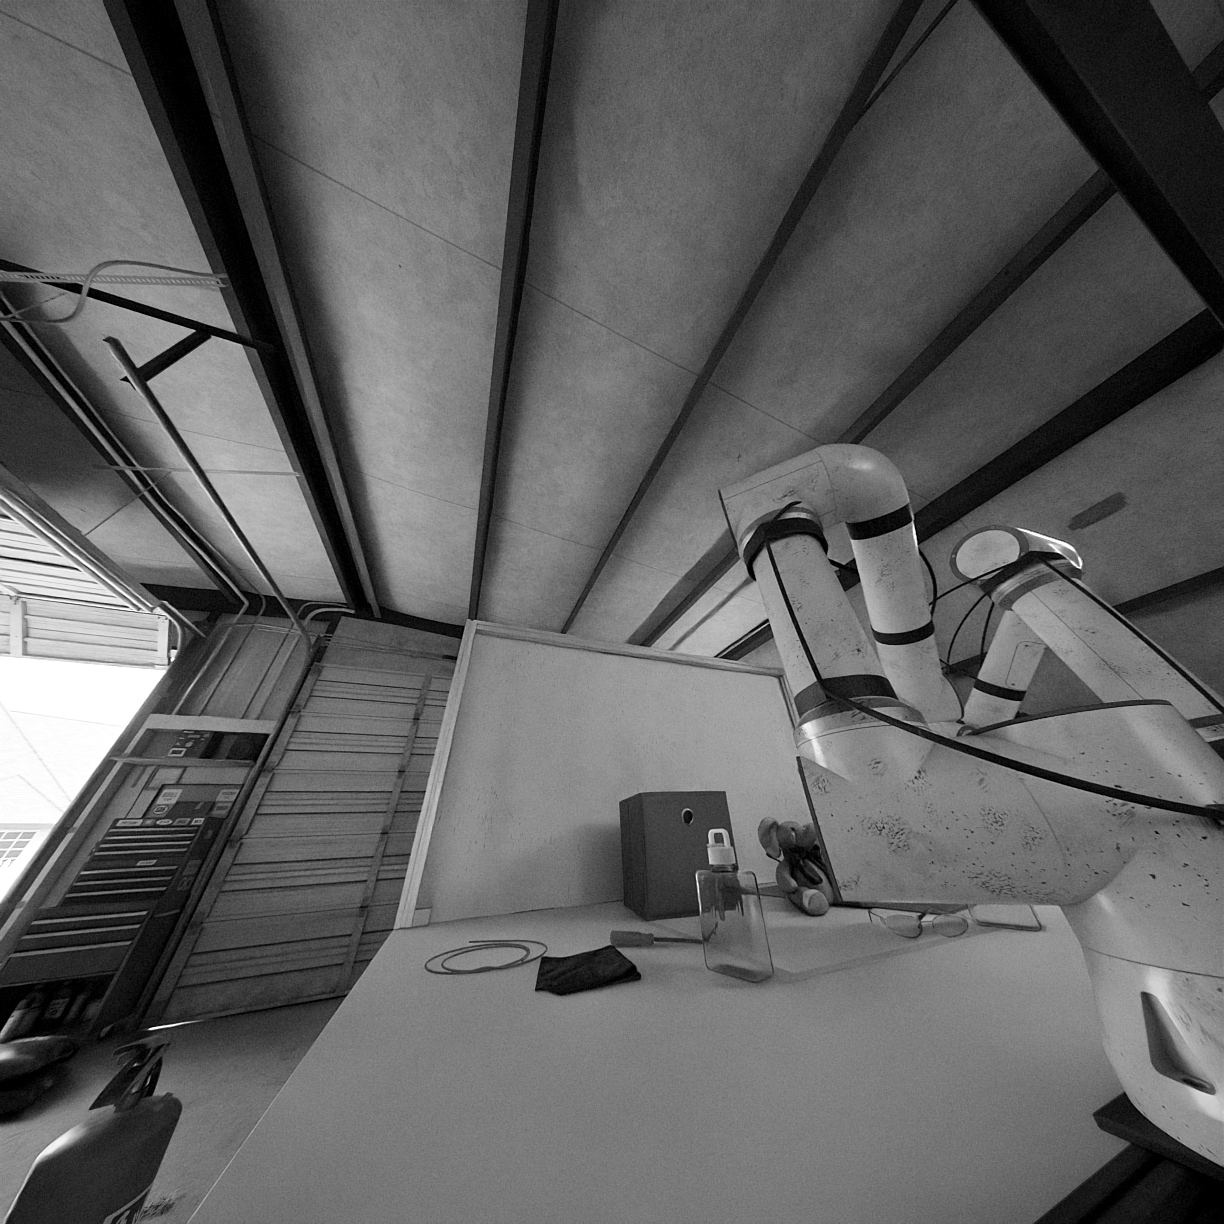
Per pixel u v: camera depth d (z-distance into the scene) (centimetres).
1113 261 194.3
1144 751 22.3
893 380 249.0
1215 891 19.1
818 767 31.3
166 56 150.3
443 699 462.6
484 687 132.5
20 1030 231.8
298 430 285.2
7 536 271.0
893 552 49.3
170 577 409.1
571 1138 23.9
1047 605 58.8
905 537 48.6
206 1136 160.2
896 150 166.3
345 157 174.6
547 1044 35.2
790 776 165.6
